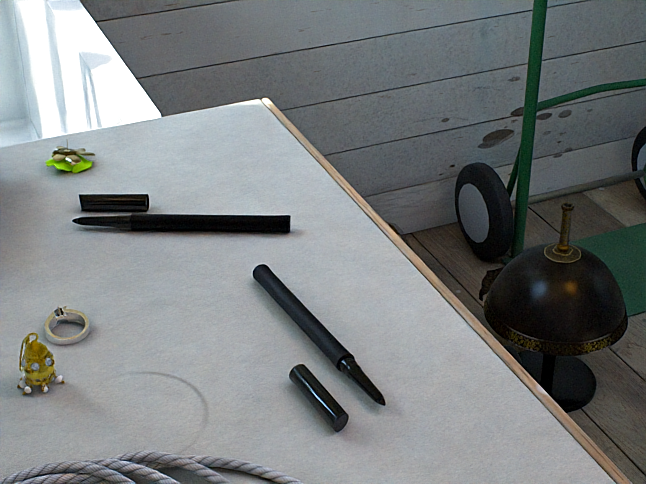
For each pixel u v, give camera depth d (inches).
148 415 19.21
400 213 92.98
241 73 80.94
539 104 83.29
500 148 93.87
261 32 80.00
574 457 18.12
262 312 21.79
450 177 93.38
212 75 80.11
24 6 46.13
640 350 79.95
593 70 93.79
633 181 101.62
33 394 19.75
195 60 79.02
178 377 20.09
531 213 96.97
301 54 82.14
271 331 21.25
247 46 80.10
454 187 93.93
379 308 21.84
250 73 81.23
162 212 25.24
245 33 79.55
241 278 22.85
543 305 69.74
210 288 22.55
